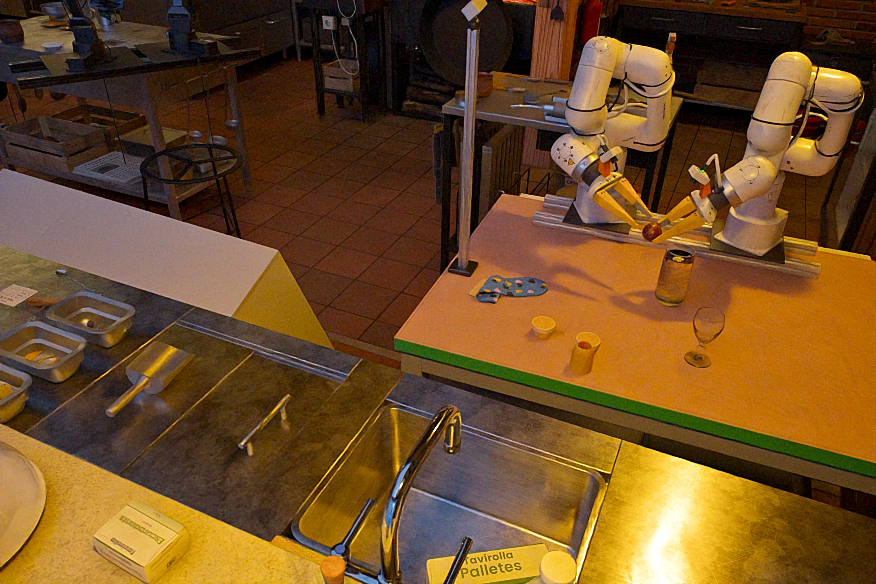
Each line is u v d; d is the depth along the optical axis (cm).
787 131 136.8
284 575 84.2
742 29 470.9
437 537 127.8
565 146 154.1
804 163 156.2
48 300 152.6
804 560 102.3
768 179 137.1
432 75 523.0
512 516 129.5
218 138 368.5
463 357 139.6
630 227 180.1
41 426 123.0
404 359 147.6
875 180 276.3
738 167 139.5
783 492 113.2
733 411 126.9
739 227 169.6
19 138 381.3
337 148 469.2
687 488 113.5
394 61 504.3
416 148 471.8
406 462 84.3
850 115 142.0
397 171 438.1
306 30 637.7
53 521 90.2
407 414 128.2
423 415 126.9
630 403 129.8
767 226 166.7
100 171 372.6
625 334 146.4
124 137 398.0
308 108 538.8
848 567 101.5
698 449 172.8
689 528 106.8
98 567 84.7
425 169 441.6
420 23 466.5
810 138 473.7
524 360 138.3
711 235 177.3
